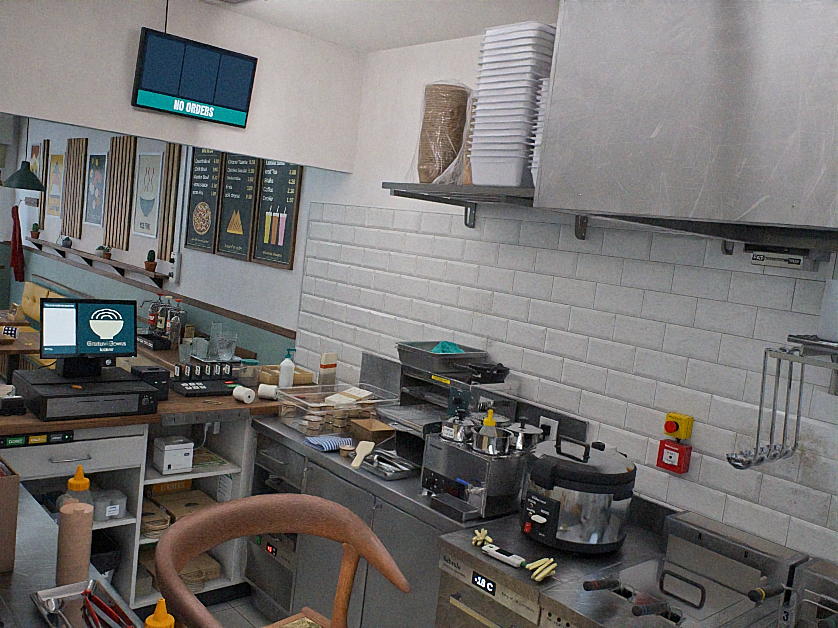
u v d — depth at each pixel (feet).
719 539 7.535
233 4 10.448
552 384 9.664
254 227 15.049
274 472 10.920
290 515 7.916
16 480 5.912
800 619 6.727
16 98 9.351
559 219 9.617
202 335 16.483
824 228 3.987
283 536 10.720
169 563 6.442
